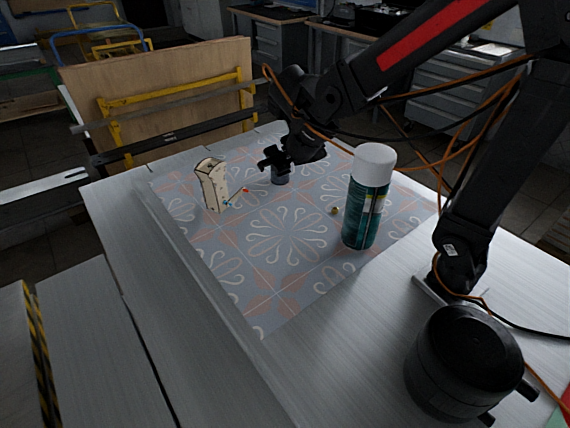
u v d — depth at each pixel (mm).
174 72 1454
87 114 1331
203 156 784
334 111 405
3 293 914
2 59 2809
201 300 502
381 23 2732
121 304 721
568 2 222
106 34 3047
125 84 1354
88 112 1329
